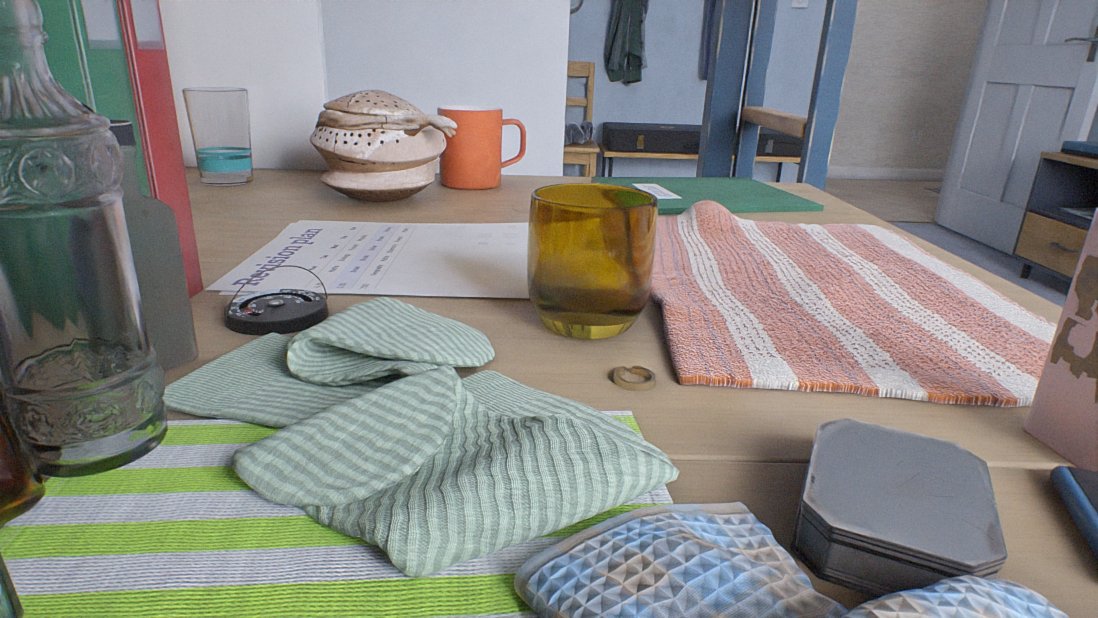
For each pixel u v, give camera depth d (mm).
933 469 259
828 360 394
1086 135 3059
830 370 378
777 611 190
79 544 234
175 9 874
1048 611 186
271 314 422
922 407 353
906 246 636
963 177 3884
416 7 1383
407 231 649
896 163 5554
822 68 983
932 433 328
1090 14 3030
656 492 272
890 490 246
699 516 250
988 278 569
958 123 3992
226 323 422
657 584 198
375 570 227
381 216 709
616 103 3837
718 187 882
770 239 653
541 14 1389
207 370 357
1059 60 3183
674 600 192
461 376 370
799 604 193
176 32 883
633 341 422
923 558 216
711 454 305
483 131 827
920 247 658
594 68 3720
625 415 329
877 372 377
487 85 1438
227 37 886
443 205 767
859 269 566
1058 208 3020
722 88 1341
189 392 333
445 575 226
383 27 1396
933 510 236
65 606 209
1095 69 2978
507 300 484
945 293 517
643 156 3502
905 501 240
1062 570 242
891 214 4340
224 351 390
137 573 223
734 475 290
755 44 1291
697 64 3765
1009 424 339
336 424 276
